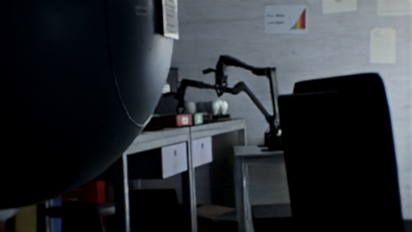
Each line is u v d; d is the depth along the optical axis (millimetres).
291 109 1430
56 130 2406
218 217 6182
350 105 1153
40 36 2302
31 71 2310
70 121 2413
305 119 1343
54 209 4099
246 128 6200
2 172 2441
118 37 2427
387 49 6023
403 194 6027
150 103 2647
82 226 6177
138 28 2483
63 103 2376
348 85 1212
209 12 6227
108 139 2546
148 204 5587
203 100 6248
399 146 6025
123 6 2437
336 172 1205
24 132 2371
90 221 6167
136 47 2484
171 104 5982
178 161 4300
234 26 6199
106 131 2516
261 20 6166
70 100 2382
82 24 2352
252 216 5716
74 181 2614
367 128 1151
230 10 6201
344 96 1151
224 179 6235
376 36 6033
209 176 6252
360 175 1156
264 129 6179
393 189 1142
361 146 1166
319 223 1345
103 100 2446
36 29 2296
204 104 5813
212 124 5079
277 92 5344
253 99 5758
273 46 6156
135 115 2588
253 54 6181
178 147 4311
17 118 2345
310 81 1426
